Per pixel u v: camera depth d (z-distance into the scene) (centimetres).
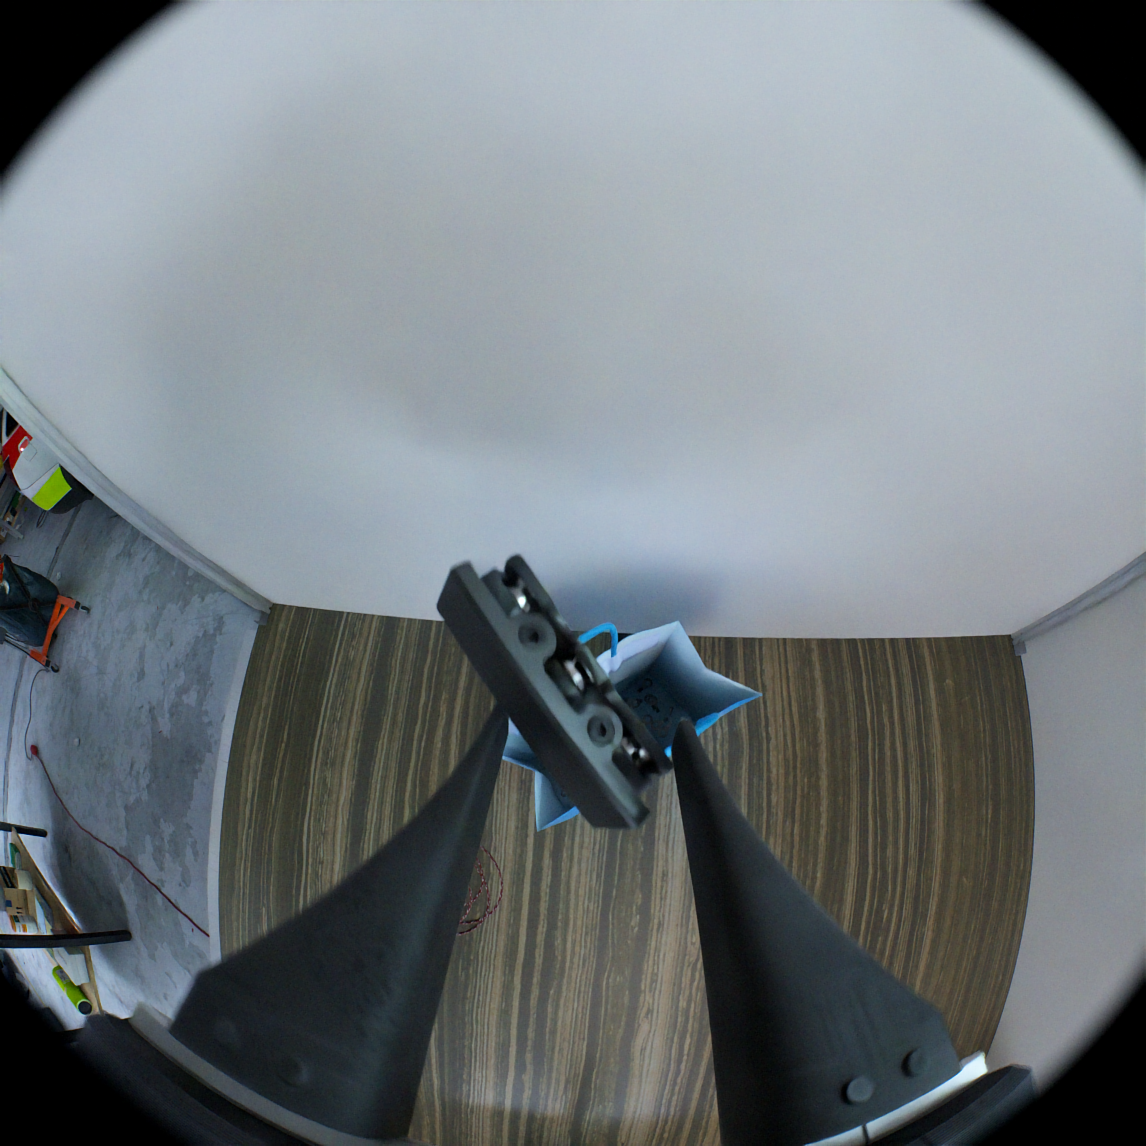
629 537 31.4
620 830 41.7
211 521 33.2
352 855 40.3
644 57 5.7
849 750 43.1
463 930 36.4
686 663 33.3
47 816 79.2
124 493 28.0
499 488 27.0
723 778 43.4
